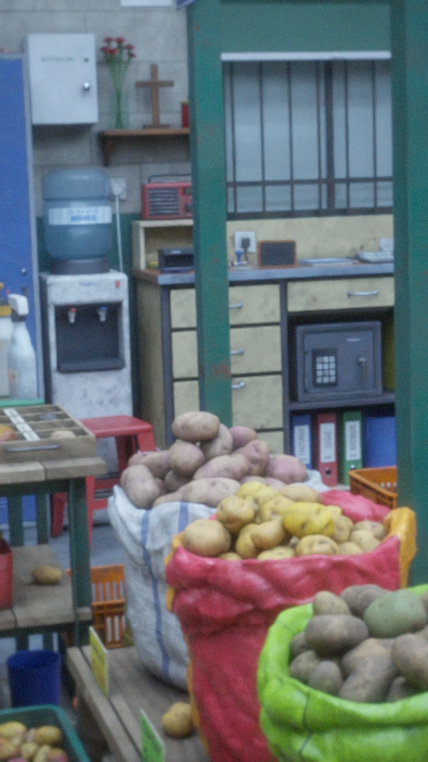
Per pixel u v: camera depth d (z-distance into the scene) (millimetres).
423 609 1740
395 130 2615
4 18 5610
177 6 4002
